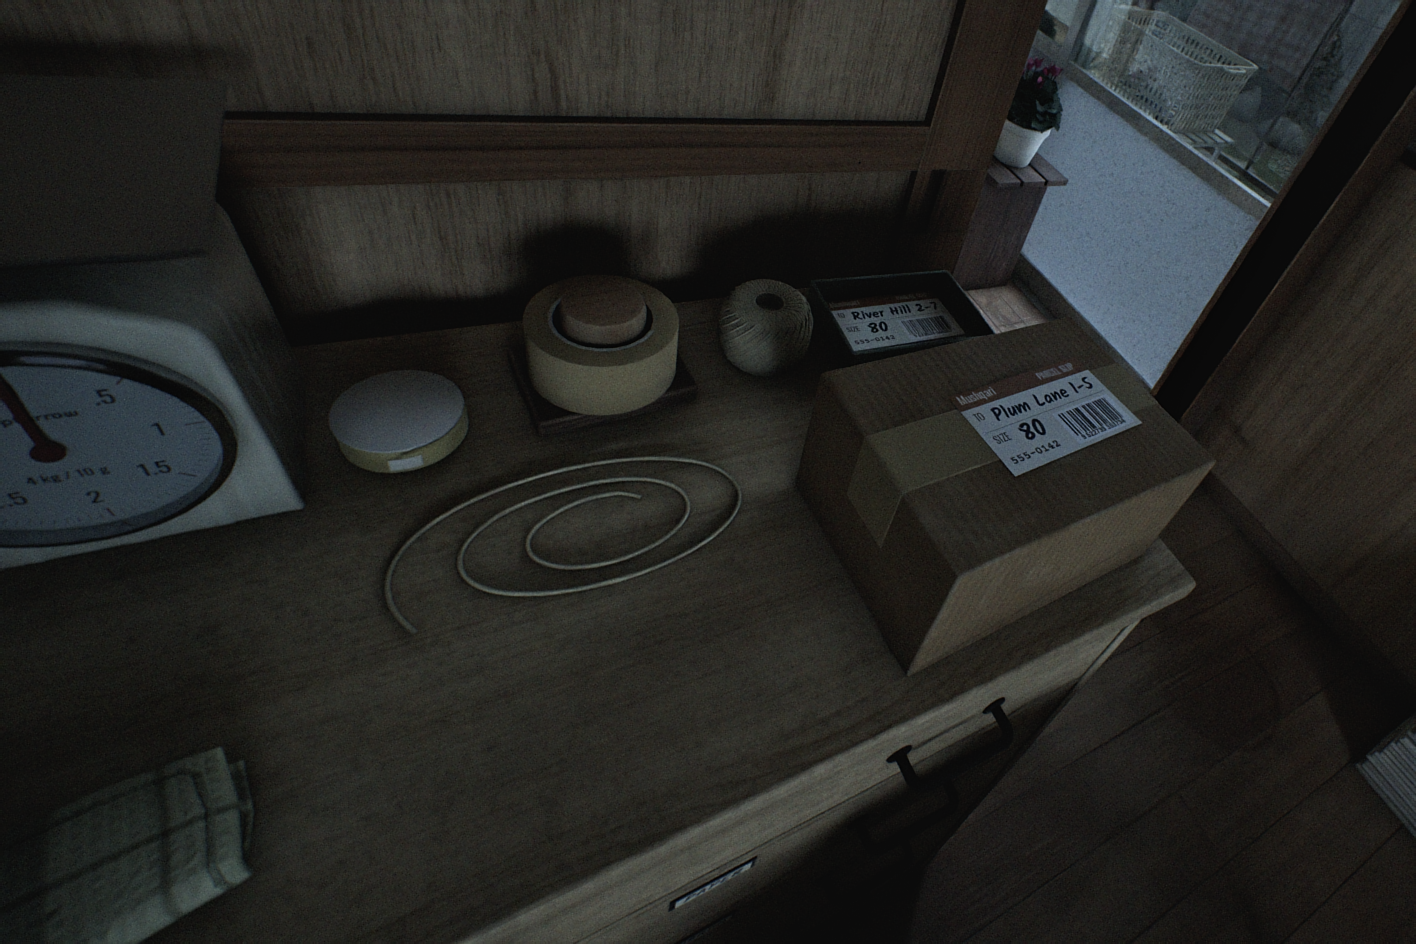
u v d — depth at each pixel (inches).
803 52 25.39
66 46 16.65
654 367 21.60
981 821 46.48
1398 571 59.96
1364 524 61.68
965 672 19.47
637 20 22.12
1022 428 19.93
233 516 17.15
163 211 13.00
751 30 24.00
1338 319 60.82
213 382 14.90
